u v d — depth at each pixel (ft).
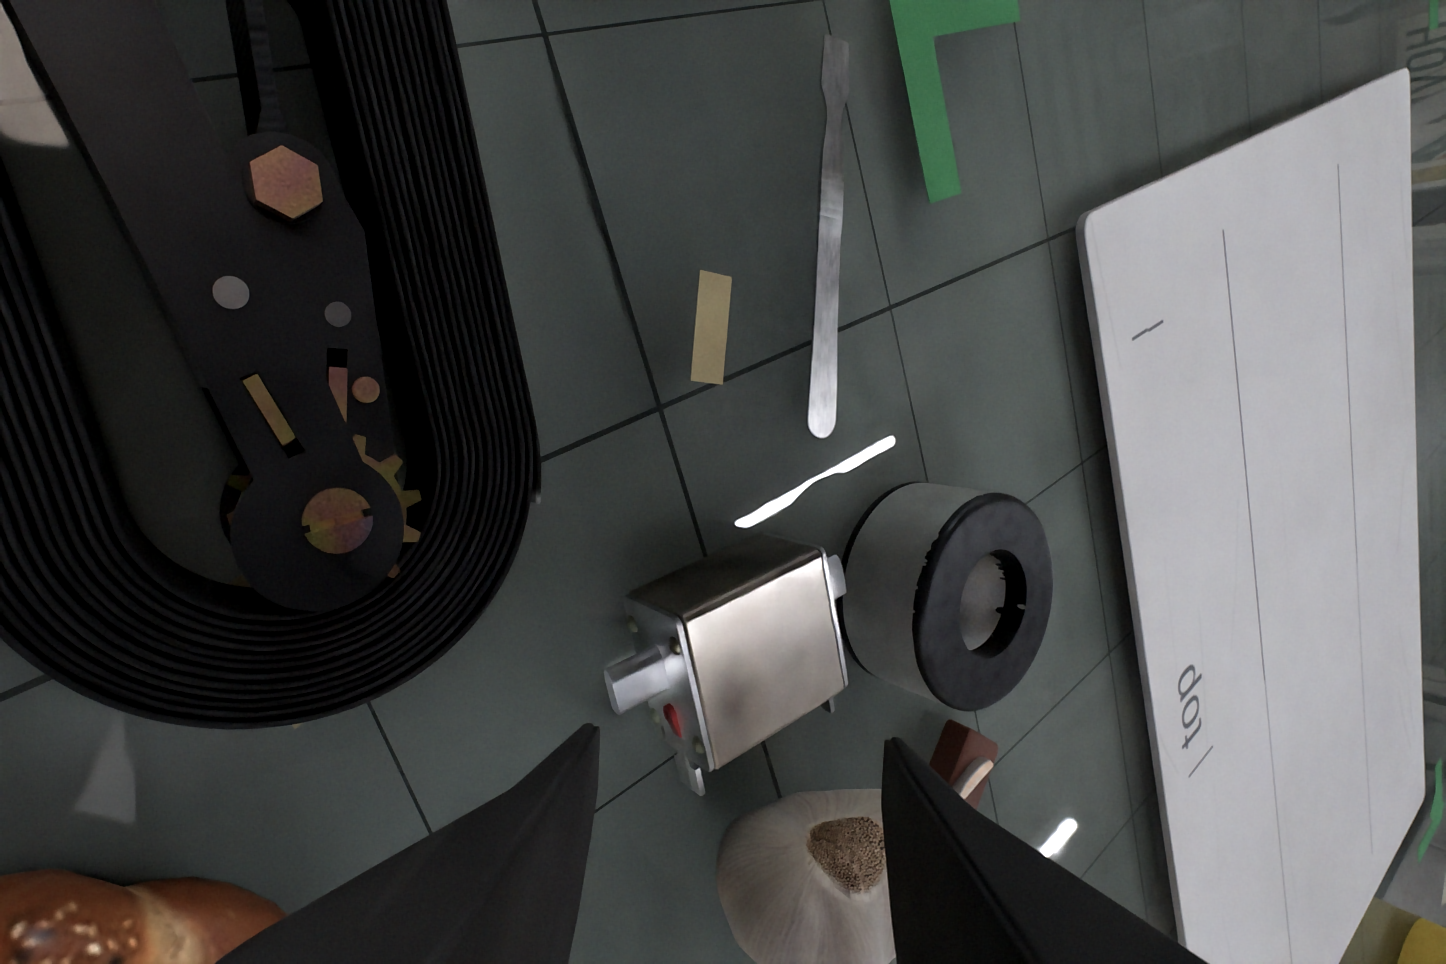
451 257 0.538
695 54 0.762
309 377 0.459
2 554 0.415
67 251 0.510
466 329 0.543
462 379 0.549
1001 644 0.878
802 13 0.831
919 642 0.792
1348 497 1.758
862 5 0.878
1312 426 1.602
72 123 0.403
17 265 0.410
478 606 0.569
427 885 0.275
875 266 0.924
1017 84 1.044
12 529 0.416
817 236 0.821
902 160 0.934
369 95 0.497
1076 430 1.195
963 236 1.008
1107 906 0.281
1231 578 1.442
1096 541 1.255
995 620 0.906
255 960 0.232
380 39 0.497
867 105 0.895
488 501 0.562
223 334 0.433
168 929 0.498
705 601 0.674
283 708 0.500
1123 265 1.139
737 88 0.793
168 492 0.552
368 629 0.525
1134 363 1.179
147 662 0.458
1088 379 1.202
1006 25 1.021
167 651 0.462
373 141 0.499
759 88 0.808
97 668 0.444
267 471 0.451
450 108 0.522
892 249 0.937
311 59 0.541
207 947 0.501
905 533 0.832
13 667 0.514
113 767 0.549
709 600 0.675
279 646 0.494
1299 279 1.501
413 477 0.589
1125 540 1.225
